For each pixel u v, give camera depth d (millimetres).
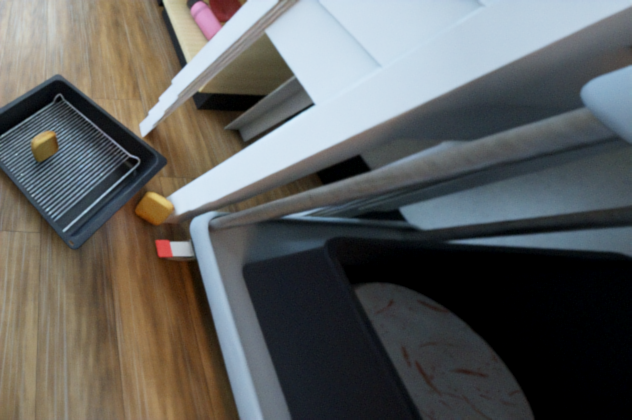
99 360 471
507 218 400
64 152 667
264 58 593
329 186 259
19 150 704
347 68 277
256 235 432
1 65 883
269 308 346
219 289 379
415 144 500
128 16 1034
